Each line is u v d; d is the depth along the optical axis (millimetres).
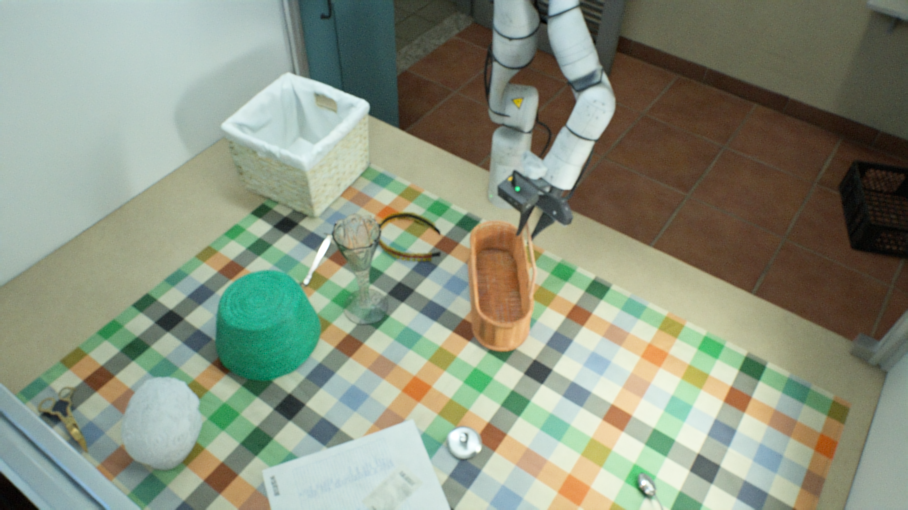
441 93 3439
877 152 3172
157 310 1495
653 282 1568
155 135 1702
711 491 1239
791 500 1230
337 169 1663
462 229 1671
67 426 1283
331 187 1676
